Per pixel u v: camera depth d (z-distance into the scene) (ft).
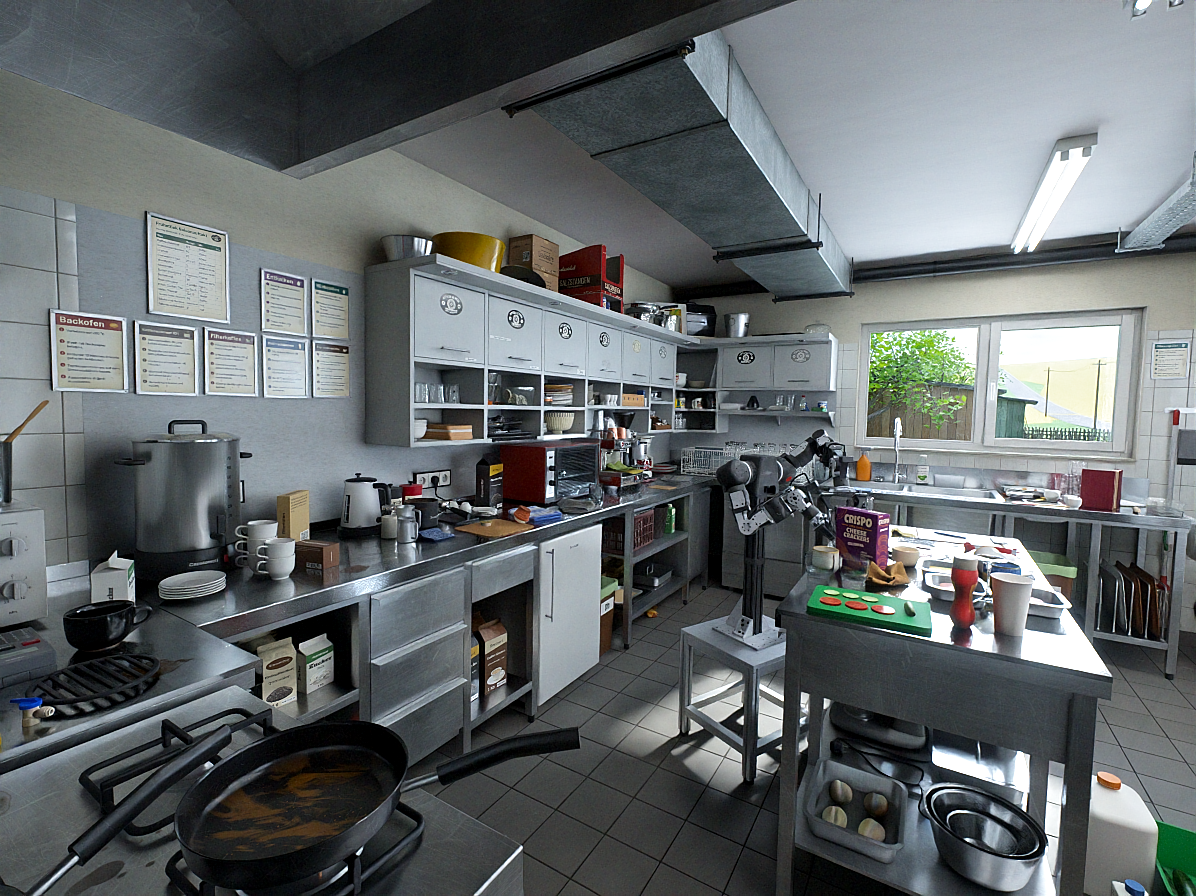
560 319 10.201
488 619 8.708
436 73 3.484
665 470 14.860
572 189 9.389
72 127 5.111
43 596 4.130
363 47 3.849
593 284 10.739
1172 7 4.606
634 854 5.708
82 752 2.754
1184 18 5.119
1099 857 5.258
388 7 3.589
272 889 1.986
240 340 6.409
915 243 11.971
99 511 5.408
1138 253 10.955
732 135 5.837
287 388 6.901
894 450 12.940
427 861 2.136
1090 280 11.755
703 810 6.357
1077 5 4.983
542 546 8.123
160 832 2.254
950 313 13.101
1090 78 6.048
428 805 2.436
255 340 6.540
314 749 2.502
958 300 13.007
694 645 7.546
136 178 5.532
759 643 7.247
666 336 13.476
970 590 4.507
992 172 8.421
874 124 7.095
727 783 6.827
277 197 6.709
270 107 4.120
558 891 5.253
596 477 10.964
